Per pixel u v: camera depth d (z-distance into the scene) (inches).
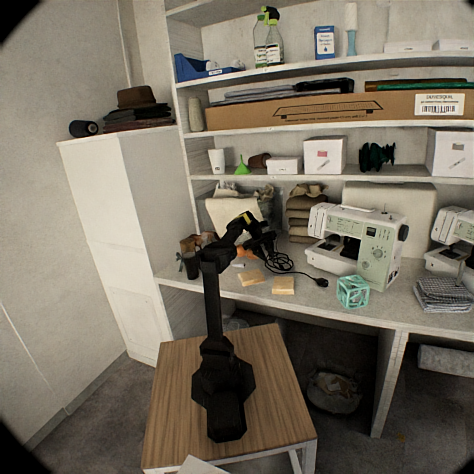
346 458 44.20
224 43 56.22
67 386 54.73
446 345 63.60
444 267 41.84
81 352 58.09
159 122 53.47
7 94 39.96
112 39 57.69
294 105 46.10
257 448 26.08
